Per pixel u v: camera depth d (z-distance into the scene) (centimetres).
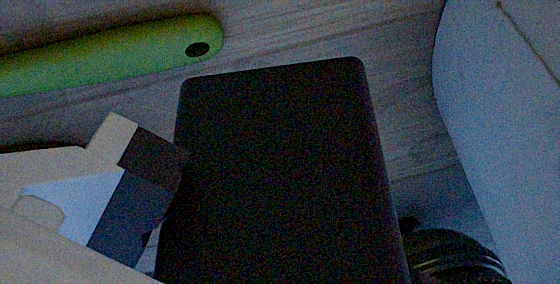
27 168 9.0
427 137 41.8
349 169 11.6
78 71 31.6
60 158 9.6
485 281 38.5
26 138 35.6
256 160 12.1
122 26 32.4
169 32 31.6
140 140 11.2
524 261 28.2
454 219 47.8
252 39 34.4
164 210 10.6
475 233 49.4
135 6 31.9
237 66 35.4
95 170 9.8
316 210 11.0
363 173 11.5
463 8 33.4
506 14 30.0
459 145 35.3
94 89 34.5
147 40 31.5
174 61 32.5
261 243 10.6
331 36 35.3
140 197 10.5
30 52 31.3
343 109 12.8
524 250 28.1
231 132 12.8
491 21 31.0
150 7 32.1
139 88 35.0
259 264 10.3
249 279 10.1
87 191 9.8
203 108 13.5
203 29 31.8
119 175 10.3
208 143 12.6
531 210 27.2
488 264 40.7
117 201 10.5
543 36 27.8
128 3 31.7
